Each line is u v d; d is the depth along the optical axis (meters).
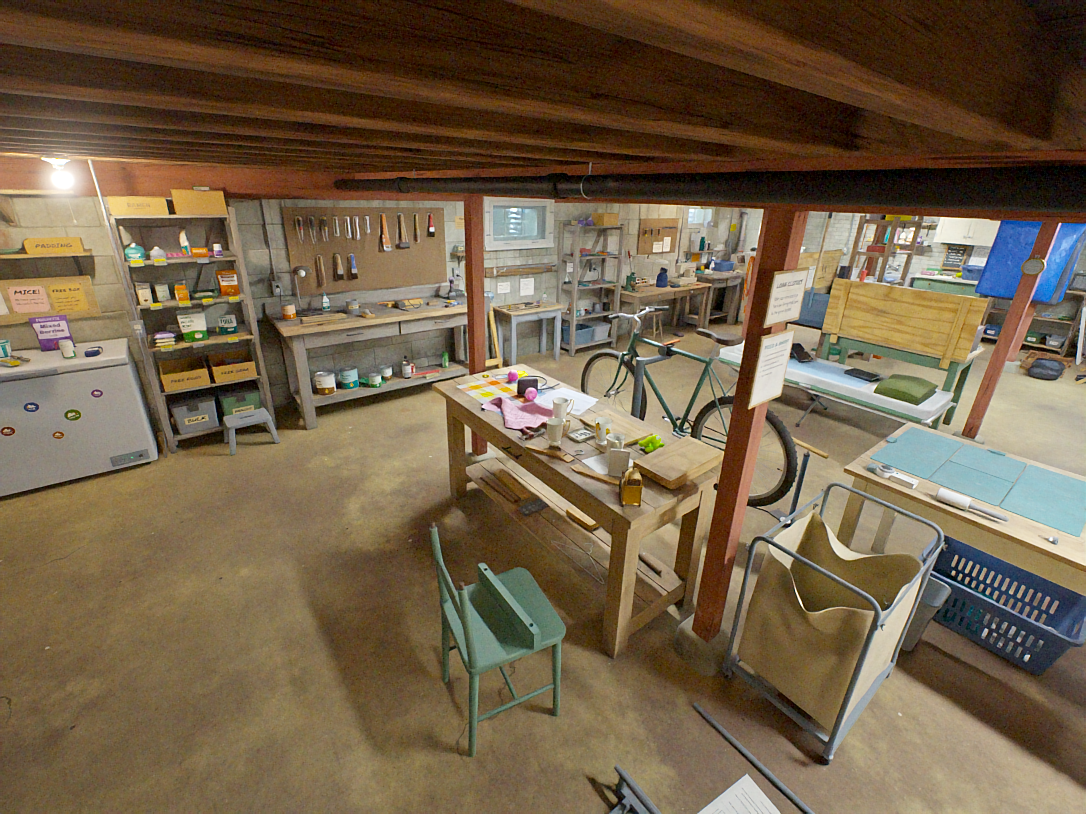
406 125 1.018
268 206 4.049
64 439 3.233
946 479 2.150
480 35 0.661
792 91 1.134
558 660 1.837
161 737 1.837
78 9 0.438
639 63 0.840
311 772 1.741
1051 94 1.018
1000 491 2.071
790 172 1.294
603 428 2.317
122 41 0.461
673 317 7.751
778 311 1.595
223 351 4.170
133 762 1.755
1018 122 0.935
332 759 1.782
